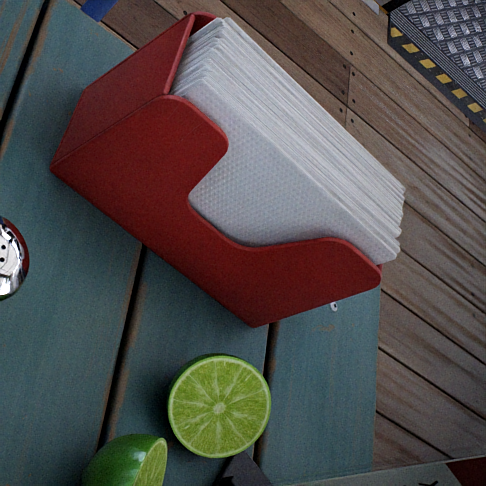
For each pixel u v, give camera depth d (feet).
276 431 1.646
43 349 1.380
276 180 1.409
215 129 1.325
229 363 1.447
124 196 1.504
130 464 1.243
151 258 1.595
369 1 7.754
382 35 7.718
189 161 1.393
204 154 1.371
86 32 1.686
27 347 1.363
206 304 1.643
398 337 6.334
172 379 1.462
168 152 1.391
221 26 1.384
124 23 5.599
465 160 7.917
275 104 1.394
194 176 1.416
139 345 1.507
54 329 1.406
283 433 1.656
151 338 1.529
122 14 5.616
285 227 1.488
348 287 1.520
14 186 1.452
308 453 1.681
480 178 7.980
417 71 7.906
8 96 1.513
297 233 1.491
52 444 1.333
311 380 1.758
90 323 1.456
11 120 1.500
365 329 1.928
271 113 1.386
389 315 6.355
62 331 1.415
